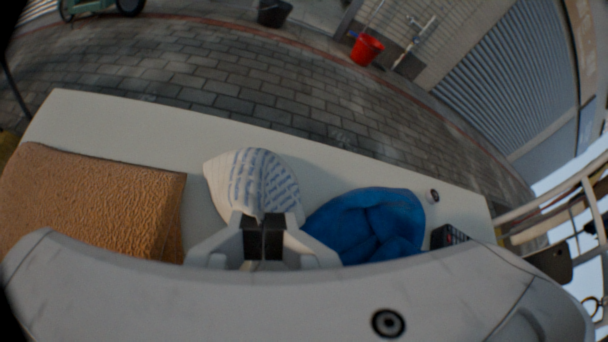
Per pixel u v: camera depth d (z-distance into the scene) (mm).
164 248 86
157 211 89
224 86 903
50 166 51
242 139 165
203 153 143
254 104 932
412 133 1513
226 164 122
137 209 83
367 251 145
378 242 162
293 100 1069
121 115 117
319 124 1058
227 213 105
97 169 80
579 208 866
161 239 82
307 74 1264
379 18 1610
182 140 138
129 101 126
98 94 108
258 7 1310
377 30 1734
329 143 1019
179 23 1012
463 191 308
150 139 124
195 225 116
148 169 102
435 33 1659
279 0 1410
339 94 1303
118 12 781
